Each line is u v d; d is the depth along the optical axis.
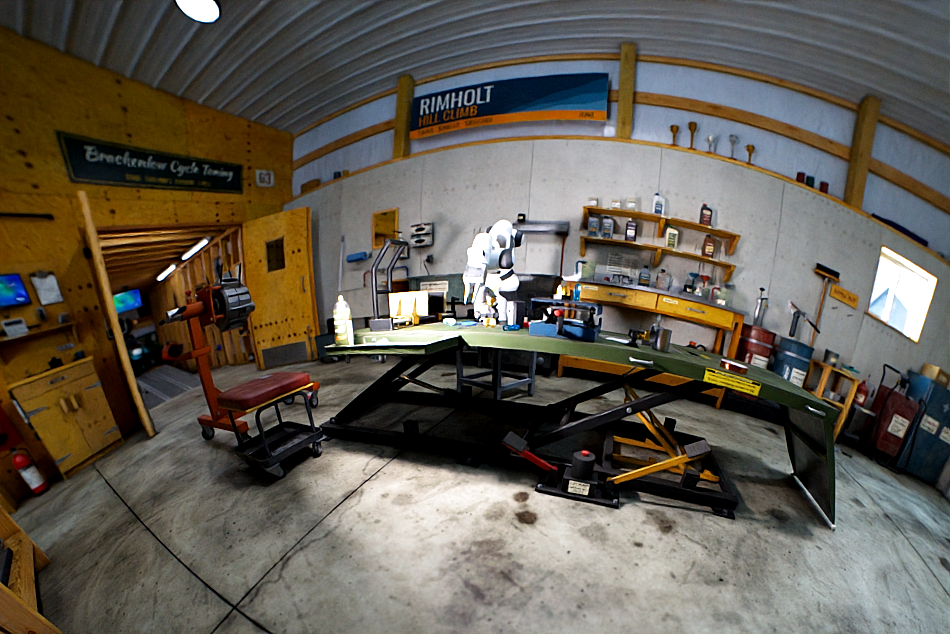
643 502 1.183
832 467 0.970
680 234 2.076
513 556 0.920
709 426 2.022
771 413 2.344
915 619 0.631
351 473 1.240
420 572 0.844
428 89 1.569
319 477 1.204
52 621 0.351
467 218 2.445
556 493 1.172
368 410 1.862
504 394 2.183
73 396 0.956
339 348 0.942
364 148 2.091
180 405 2.356
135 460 1.305
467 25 0.843
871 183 1.015
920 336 1.499
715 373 0.887
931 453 1.746
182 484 1.101
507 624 0.732
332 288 3.174
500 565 0.888
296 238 2.487
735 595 0.813
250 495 1.070
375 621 0.702
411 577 0.827
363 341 1.136
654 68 1.105
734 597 0.807
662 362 0.925
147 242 1.762
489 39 1.012
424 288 2.491
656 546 0.982
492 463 1.356
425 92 1.595
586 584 0.846
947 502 1.614
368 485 1.173
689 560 0.933
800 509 1.224
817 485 1.198
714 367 0.896
